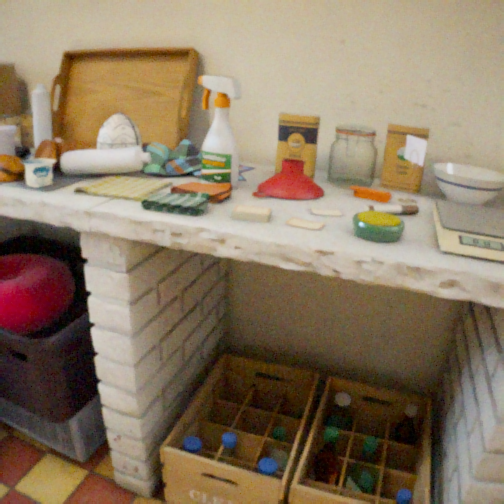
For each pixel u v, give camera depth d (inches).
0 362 37.78
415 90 39.49
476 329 37.19
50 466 42.55
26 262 46.15
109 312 32.82
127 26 46.17
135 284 32.17
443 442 39.19
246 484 35.43
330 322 50.45
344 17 39.21
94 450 44.83
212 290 48.24
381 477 39.35
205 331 48.06
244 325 54.36
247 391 52.31
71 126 49.83
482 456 26.88
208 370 51.10
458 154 40.15
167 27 44.84
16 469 41.36
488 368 30.47
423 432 42.72
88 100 48.89
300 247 24.74
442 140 40.21
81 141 49.52
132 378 34.47
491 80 36.93
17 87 51.05
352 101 41.71
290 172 34.21
